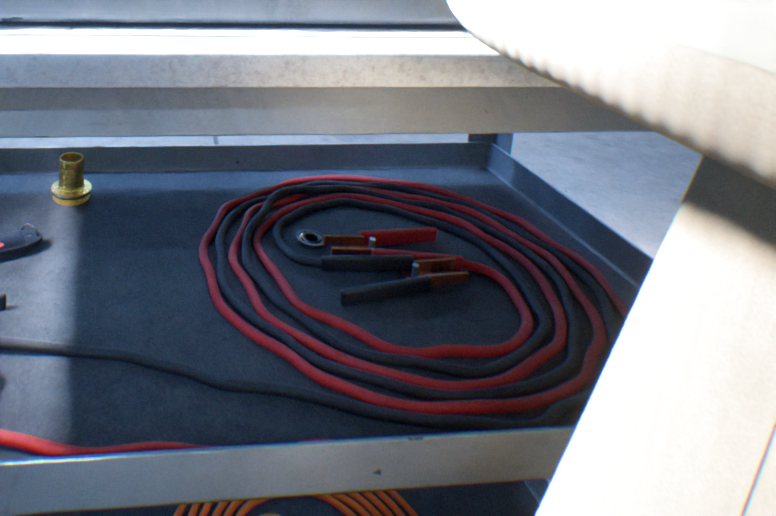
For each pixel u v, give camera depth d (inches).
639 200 77.78
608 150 91.73
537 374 22.89
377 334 24.59
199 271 28.02
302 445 18.01
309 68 14.18
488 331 24.95
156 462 17.62
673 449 9.37
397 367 22.99
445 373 22.69
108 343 23.66
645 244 68.46
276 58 14.05
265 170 37.57
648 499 9.77
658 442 9.70
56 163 36.29
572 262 29.06
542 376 22.41
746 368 8.26
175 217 32.22
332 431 20.29
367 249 28.83
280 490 18.24
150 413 20.72
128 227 31.20
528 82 14.78
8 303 25.60
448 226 31.73
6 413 20.53
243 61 13.99
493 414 21.13
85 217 31.94
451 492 34.40
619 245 29.09
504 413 21.18
